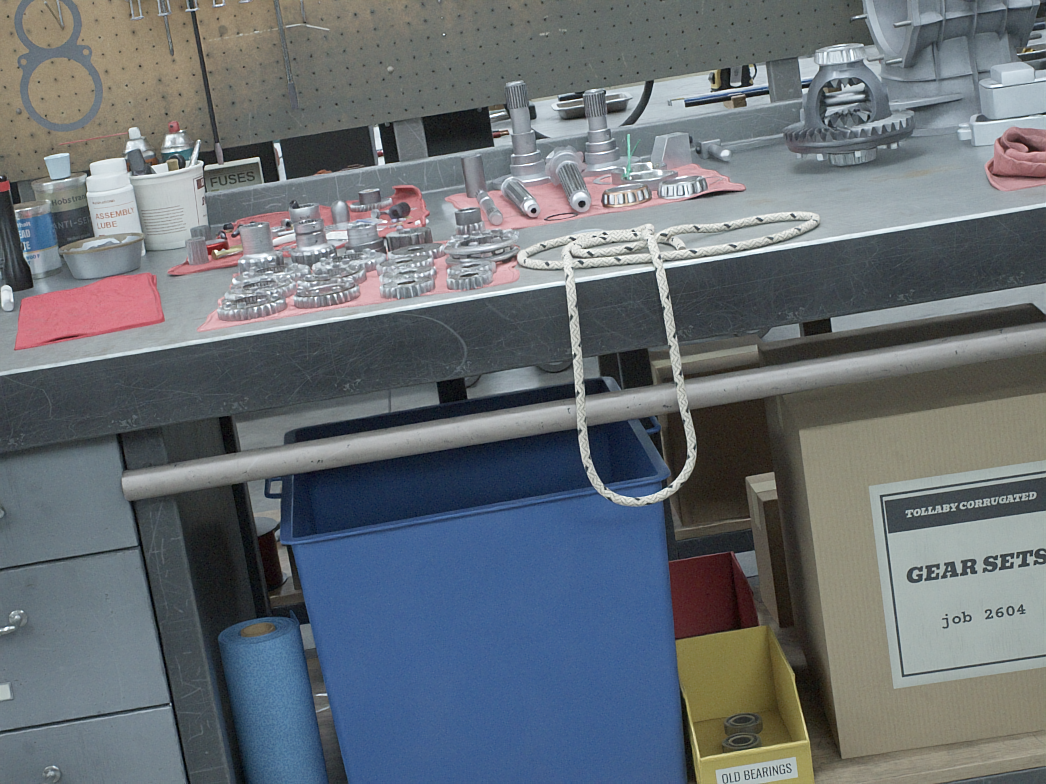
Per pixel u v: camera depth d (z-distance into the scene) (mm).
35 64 3320
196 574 2961
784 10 3496
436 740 2887
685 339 2667
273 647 2891
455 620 2847
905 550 2891
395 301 2679
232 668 2905
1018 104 3117
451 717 2880
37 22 3438
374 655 2849
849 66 3099
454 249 2801
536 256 2824
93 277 3177
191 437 3135
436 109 3500
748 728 3056
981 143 3120
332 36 3467
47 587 2741
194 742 2810
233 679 2910
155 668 2771
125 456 2727
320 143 3803
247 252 2985
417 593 2833
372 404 6171
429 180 3493
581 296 2648
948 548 2891
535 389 3362
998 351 2699
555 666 2876
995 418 2853
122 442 2724
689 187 3074
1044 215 2658
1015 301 6192
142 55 3457
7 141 3474
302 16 3430
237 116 3485
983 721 2944
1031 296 6220
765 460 3913
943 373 3013
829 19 3503
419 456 3362
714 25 3495
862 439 2858
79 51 3320
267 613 3579
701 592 3454
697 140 3412
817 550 2891
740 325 2666
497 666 2869
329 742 3284
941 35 3234
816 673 3154
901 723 2944
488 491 3380
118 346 2670
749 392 2693
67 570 2738
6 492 2713
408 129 3510
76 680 2769
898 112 3142
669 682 2897
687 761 3024
